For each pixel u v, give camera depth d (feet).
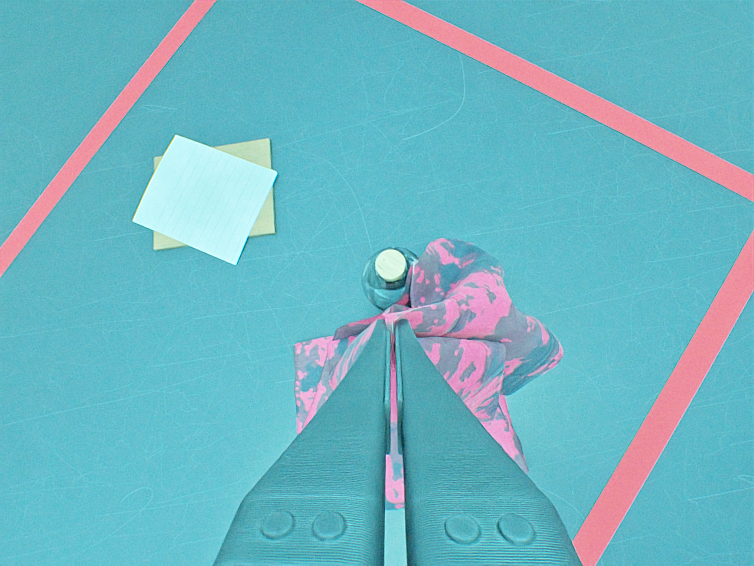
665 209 0.982
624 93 1.049
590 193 1.010
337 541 0.173
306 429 0.255
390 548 0.907
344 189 1.083
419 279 0.718
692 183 0.987
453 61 1.120
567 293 0.970
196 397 1.021
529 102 1.073
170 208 1.115
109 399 1.044
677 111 1.025
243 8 1.233
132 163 1.171
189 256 1.096
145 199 1.132
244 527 0.182
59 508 1.005
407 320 0.463
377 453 0.234
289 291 1.046
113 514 0.988
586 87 1.064
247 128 1.151
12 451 1.047
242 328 1.041
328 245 1.058
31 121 1.241
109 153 1.186
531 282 0.984
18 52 1.301
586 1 1.112
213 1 1.250
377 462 0.226
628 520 0.866
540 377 0.941
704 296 0.935
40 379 1.076
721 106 1.015
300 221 1.079
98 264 1.121
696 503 0.858
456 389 0.599
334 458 0.225
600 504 0.878
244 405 1.004
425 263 0.729
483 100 1.088
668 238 0.968
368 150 1.097
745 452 0.866
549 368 0.883
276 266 1.063
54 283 1.125
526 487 0.200
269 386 1.006
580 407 0.920
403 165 1.078
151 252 1.110
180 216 1.107
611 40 1.081
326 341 0.983
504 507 0.187
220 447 0.991
